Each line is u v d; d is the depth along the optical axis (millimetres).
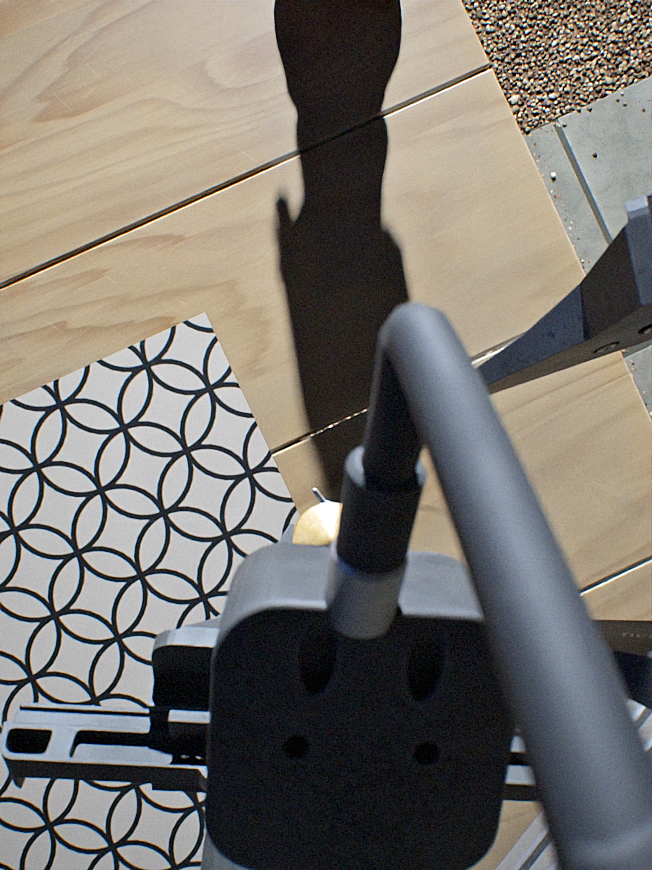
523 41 1170
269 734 95
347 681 94
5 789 393
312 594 94
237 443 396
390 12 399
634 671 177
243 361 397
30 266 393
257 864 100
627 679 178
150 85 394
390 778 97
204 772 167
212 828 98
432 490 402
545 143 1171
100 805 395
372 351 400
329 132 398
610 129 1173
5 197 392
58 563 393
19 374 393
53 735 172
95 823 395
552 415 404
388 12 399
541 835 390
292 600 91
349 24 398
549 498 404
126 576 394
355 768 97
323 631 93
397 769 97
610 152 1173
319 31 398
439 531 402
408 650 93
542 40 1176
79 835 394
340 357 399
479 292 402
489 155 402
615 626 203
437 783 98
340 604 88
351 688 94
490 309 402
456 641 93
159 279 395
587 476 405
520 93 1175
